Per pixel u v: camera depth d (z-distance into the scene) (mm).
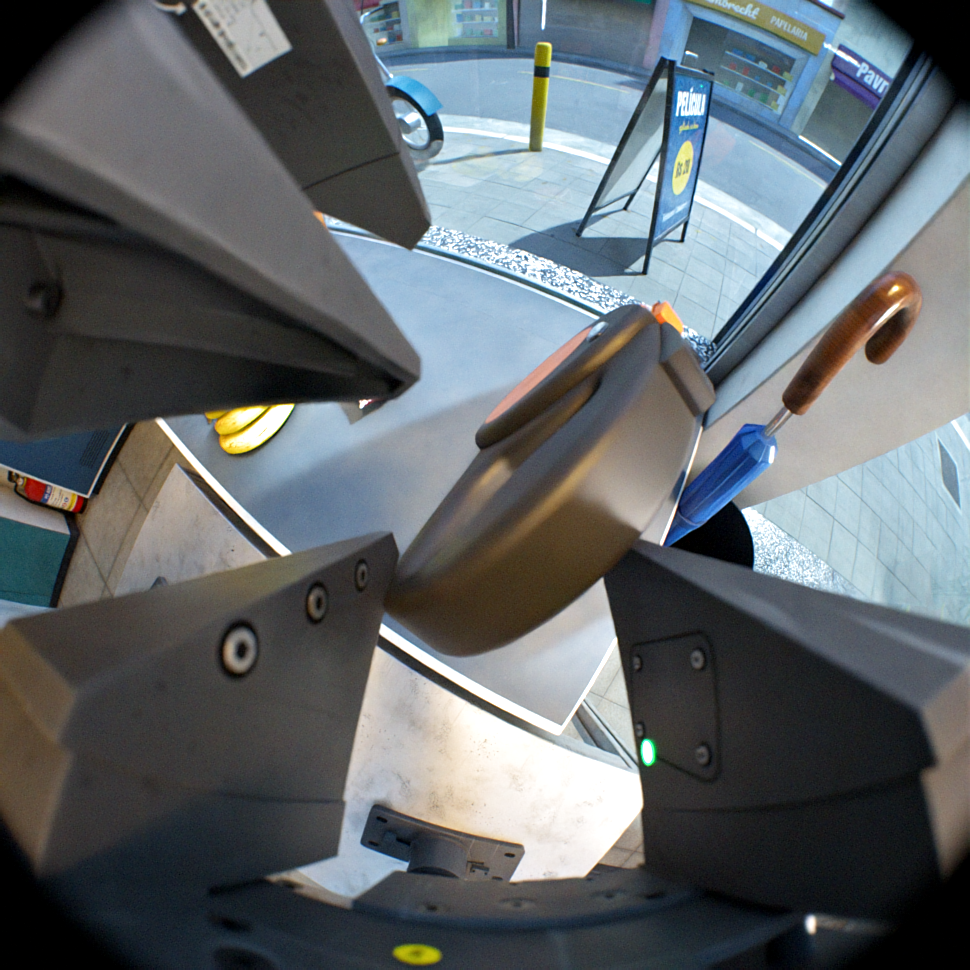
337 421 396
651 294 1181
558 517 68
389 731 297
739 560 443
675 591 52
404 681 315
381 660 322
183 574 345
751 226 1460
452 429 390
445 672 311
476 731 298
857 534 858
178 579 343
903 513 867
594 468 68
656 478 74
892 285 84
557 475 69
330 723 51
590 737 422
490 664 313
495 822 260
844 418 224
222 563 351
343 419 397
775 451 226
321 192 58
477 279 466
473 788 275
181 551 355
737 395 325
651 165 1077
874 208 102
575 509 68
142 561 349
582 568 71
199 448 392
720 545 499
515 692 303
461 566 71
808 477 321
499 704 300
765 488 398
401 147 53
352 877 222
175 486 384
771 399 280
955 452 962
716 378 398
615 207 1404
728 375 376
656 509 74
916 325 107
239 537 362
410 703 307
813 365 149
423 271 476
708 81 543
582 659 312
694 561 58
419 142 1756
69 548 844
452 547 79
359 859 235
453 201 1407
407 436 388
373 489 370
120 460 1008
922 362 119
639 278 1211
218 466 382
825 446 267
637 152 901
